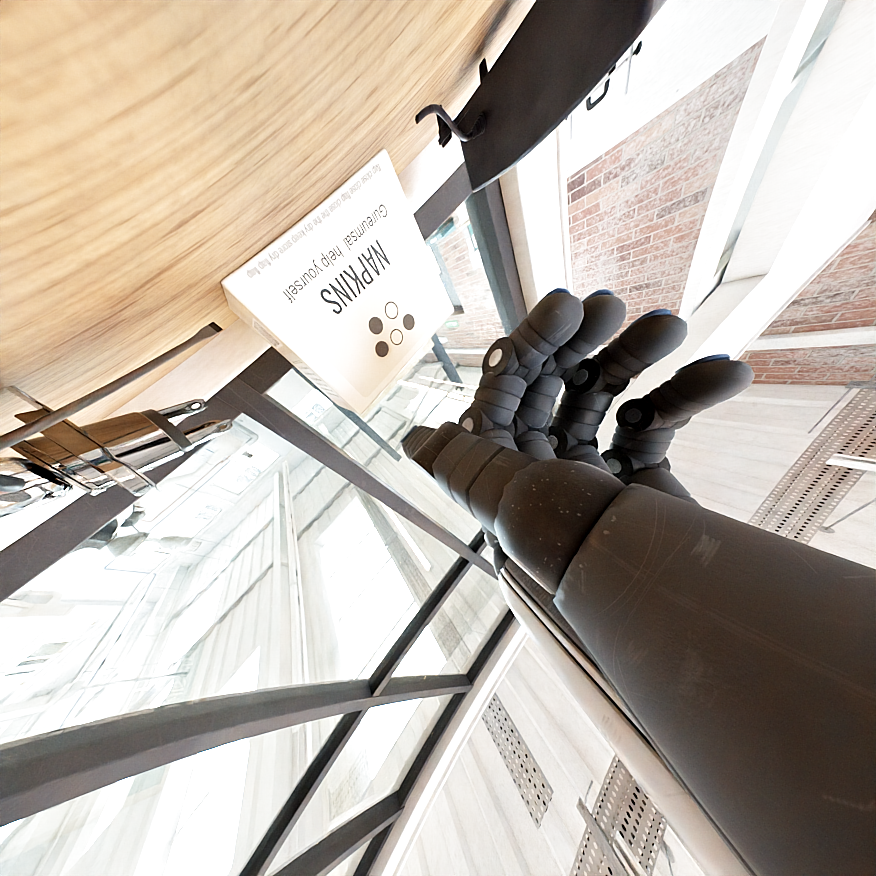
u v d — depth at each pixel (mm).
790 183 943
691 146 1645
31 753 313
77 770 320
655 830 1154
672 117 1623
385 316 165
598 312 95
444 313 195
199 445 262
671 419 108
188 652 4368
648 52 1557
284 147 74
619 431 124
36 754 314
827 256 1481
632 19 129
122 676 4539
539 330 91
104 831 3270
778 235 1017
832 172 963
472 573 2488
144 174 51
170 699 3951
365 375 167
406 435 122
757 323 1362
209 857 2727
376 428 5826
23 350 71
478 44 157
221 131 55
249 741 2854
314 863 738
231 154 61
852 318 1787
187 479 5414
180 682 4102
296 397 6587
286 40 53
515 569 72
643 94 1632
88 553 5603
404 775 1006
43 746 319
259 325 139
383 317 164
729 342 1241
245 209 83
